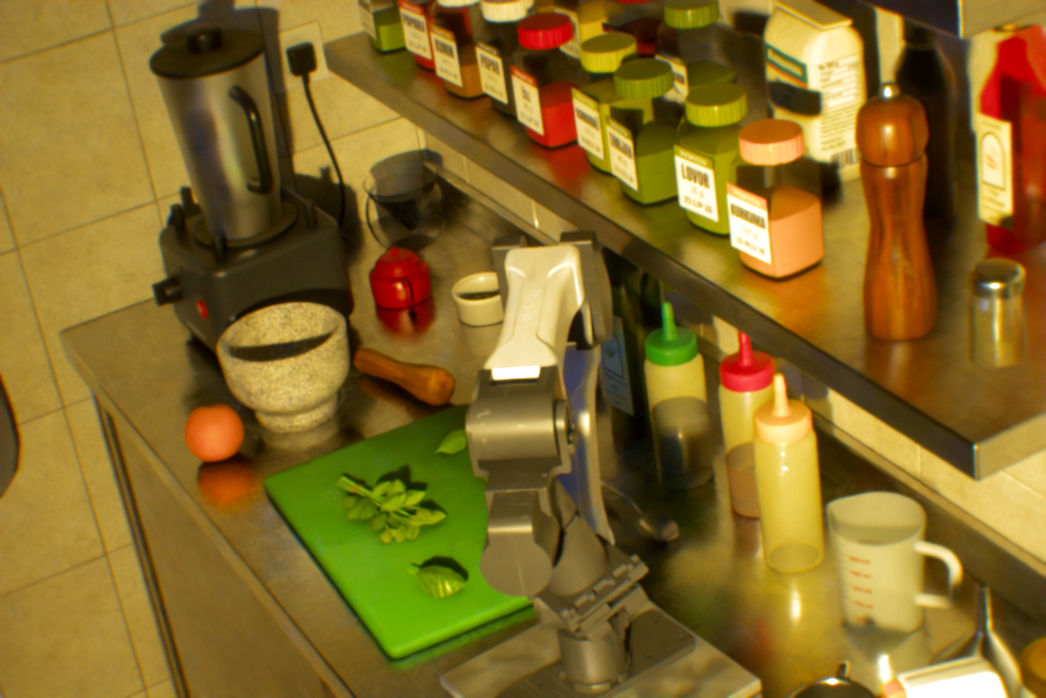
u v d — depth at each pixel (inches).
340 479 90.97
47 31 103.48
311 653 81.95
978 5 49.21
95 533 115.86
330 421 96.82
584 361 71.11
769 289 64.55
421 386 95.86
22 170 105.60
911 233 59.12
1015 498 75.71
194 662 112.64
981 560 77.90
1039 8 50.21
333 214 115.57
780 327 62.43
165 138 108.82
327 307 97.52
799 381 87.33
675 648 76.28
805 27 68.55
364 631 81.68
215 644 105.13
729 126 68.48
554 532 62.27
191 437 93.93
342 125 113.72
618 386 90.31
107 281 110.30
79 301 109.94
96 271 109.77
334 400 97.28
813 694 67.72
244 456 95.12
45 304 109.04
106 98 106.35
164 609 116.77
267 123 100.10
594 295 70.13
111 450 112.66
